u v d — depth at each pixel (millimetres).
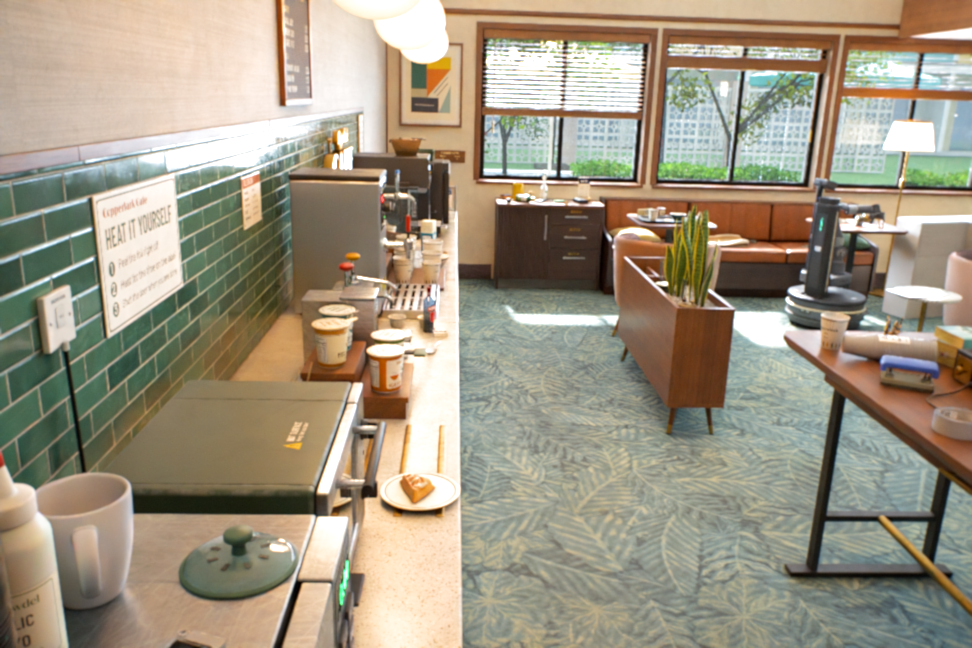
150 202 1579
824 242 6026
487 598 2760
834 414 2782
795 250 7040
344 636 827
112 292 1410
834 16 7051
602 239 7216
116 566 713
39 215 1166
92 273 1341
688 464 3828
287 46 2829
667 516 3343
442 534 1447
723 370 4029
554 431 4159
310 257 2747
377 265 2764
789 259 7025
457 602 1254
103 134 1396
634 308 4840
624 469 3756
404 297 3002
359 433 1229
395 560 1362
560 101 7258
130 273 1487
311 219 2710
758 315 6569
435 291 3200
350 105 4687
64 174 1239
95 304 1354
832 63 7150
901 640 2609
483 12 6899
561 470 3726
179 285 1756
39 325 1171
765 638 2598
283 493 991
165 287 1670
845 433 4249
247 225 2328
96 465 1368
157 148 1625
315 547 826
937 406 2174
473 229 7447
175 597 735
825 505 2866
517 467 3742
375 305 2198
